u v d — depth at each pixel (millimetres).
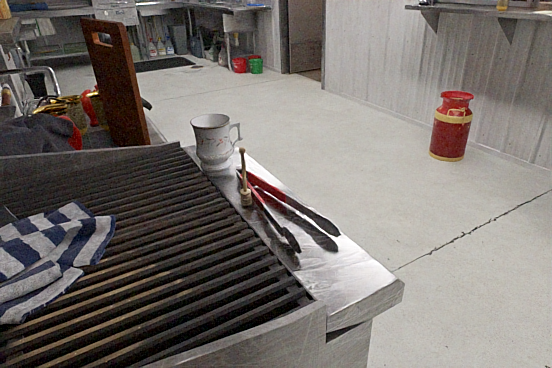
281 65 5445
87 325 452
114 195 705
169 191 728
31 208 682
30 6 5793
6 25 1391
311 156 3033
